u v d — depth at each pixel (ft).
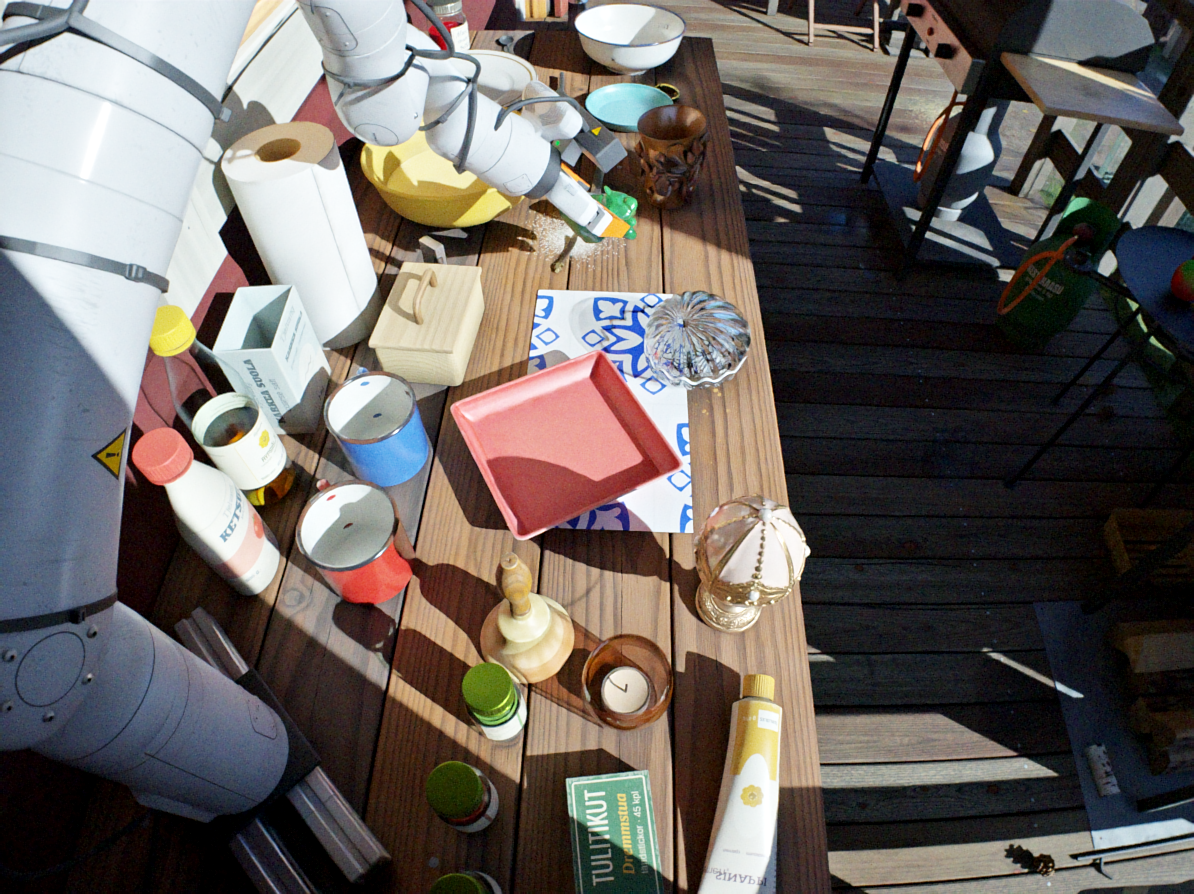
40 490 0.755
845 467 5.892
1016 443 6.095
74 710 0.874
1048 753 4.483
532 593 1.837
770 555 1.586
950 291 7.330
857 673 4.807
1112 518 5.308
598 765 1.734
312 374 2.336
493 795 1.550
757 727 1.673
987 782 4.321
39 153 0.681
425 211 2.757
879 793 4.303
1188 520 5.376
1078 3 4.825
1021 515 5.621
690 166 3.060
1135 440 6.132
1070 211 6.025
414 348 2.331
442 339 2.348
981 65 5.364
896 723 4.586
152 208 0.799
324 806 1.560
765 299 7.151
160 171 0.792
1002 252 7.318
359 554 2.075
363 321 2.579
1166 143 5.795
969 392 6.445
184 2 0.745
